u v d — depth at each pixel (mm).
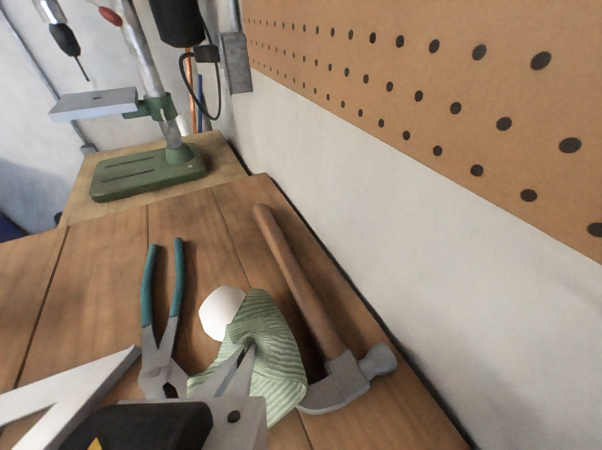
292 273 332
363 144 238
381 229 255
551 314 137
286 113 386
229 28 521
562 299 130
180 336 291
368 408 238
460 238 174
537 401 159
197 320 305
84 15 962
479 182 127
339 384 234
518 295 150
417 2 128
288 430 226
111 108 550
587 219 95
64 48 507
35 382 248
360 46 173
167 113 652
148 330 286
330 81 217
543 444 165
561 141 95
